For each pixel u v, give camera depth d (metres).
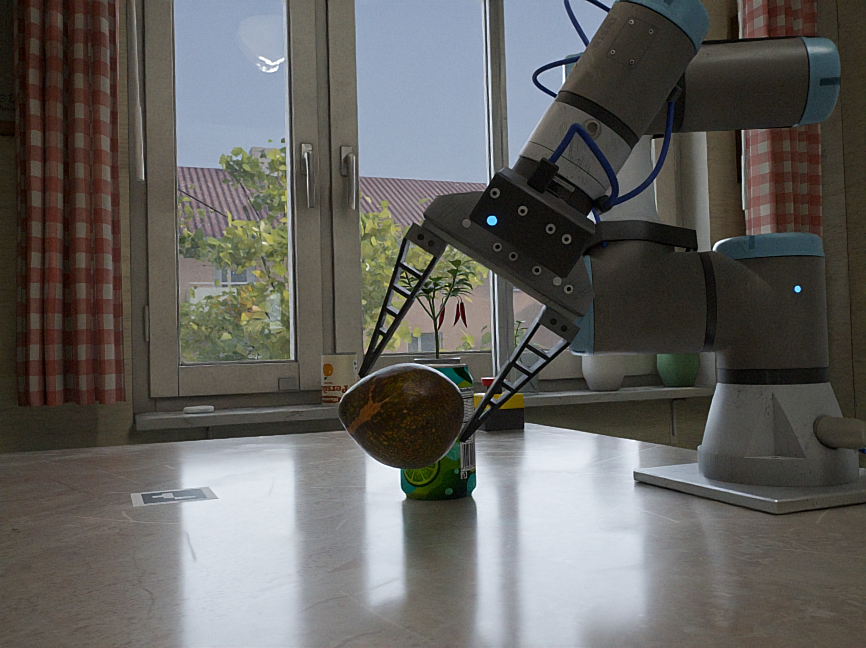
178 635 0.366
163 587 0.442
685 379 1.946
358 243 1.787
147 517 0.634
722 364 0.688
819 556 0.468
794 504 0.583
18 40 1.327
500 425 1.214
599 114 0.499
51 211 1.288
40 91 1.306
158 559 0.503
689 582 0.424
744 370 0.665
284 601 0.411
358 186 1.793
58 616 0.397
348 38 1.798
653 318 0.667
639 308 0.667
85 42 1.327
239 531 0.575
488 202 0.450
